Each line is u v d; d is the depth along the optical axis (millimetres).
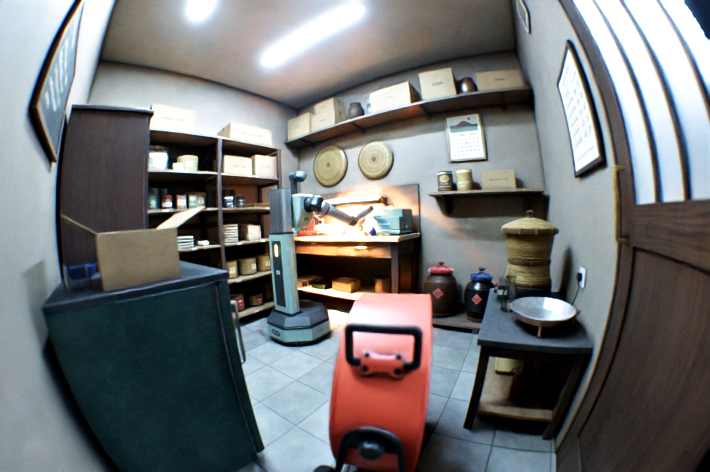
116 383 428
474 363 1461
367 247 2272
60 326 327
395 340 596
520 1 755
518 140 1819
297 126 3032
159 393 526
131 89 1550
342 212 2049
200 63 1865
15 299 192
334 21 1542
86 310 392
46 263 450
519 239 1105
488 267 2152
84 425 345
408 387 512
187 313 627
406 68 2317
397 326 523
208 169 2383
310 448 895
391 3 1320
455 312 2260
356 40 1845
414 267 2528
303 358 1750
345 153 2986
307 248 2747
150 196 1640
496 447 732
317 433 996
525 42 1148
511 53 1634
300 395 1307
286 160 3276
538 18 671
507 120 1844
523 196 1877
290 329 1900
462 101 1919
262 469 750
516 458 629
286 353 1826
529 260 1079
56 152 499
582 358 599
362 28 1664
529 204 1852
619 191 443
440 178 2153
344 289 2722
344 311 2746
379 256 2236
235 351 754
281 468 767
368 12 1447
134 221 951
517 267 1140
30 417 108
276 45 1837
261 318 2581
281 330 1915
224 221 2585
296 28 1623
